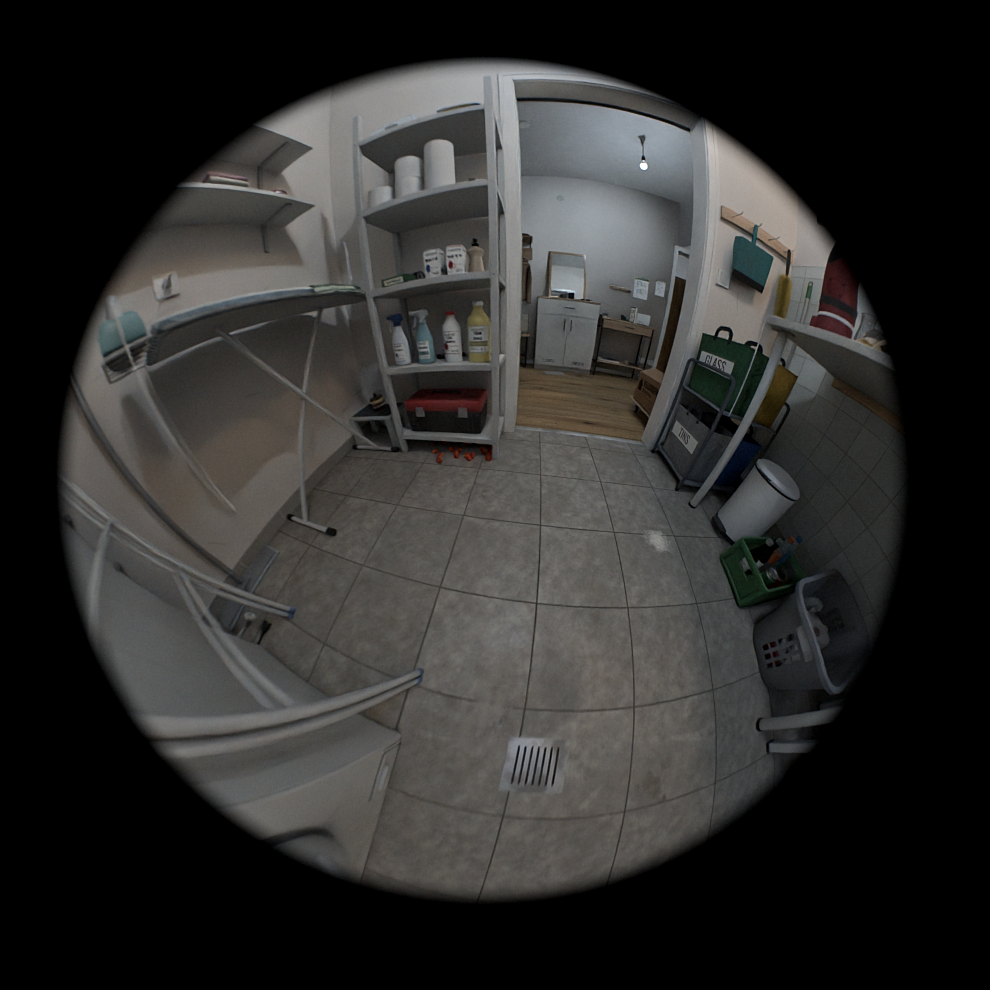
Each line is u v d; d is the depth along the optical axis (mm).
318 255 588
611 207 1159
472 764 251
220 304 195
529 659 454
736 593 435
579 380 2276
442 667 443
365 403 1321
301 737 128
